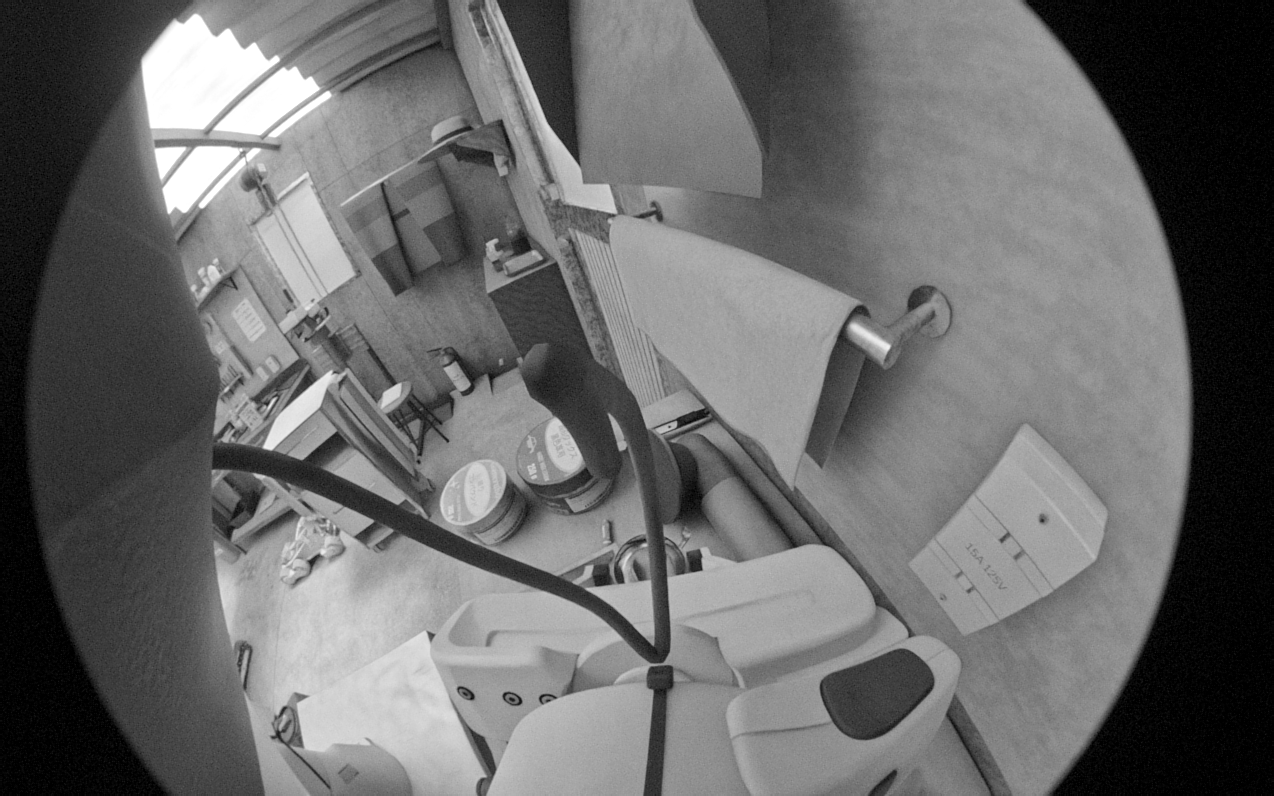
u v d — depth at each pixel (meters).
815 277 0.199
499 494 0.457
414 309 2.121
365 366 2.192
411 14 0.713
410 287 1.871
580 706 0.061
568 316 1.621
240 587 1.617
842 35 0.071
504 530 0.469
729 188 0.120
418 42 0.965
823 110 0.115
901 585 0.207
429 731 0.321
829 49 0.083
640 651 0.077
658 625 0.080
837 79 0.094
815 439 0.218
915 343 0.142
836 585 0.113
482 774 0.271
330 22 0.470
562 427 0.500
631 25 0.117
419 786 0.250
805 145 0.142
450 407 2.366
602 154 0.221
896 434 0.181
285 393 1.647
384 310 2.033
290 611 1.386
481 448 1.992
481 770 0.275
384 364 2.249
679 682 0.064
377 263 1.705
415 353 2.304
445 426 2.276
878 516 0.223
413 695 0.367
